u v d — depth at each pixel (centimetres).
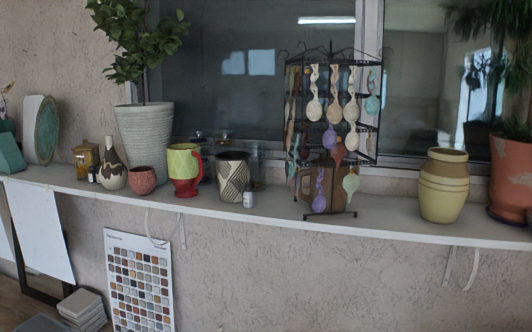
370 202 80.4
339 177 69.8
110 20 79.1
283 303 105.6
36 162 114.0
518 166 60.5
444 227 65.6
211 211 75.0
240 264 105.6
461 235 61.7
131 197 81.7
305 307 103.6
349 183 65.9
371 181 86.2
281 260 101.0
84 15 96.6
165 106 84.7
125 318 121.9
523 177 60.5
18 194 96.4
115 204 114.5
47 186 90.1
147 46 77.0
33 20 103.3
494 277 83.3
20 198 96.6
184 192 82.3
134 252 115.8
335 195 70.8
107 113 104.2
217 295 112.5
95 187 88.7
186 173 79.4
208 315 117.0
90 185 90.4
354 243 92.4
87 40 98.9
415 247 87.8
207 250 107.9
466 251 83.8
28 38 106.4
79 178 94.6
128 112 80.1
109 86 100.9
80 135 110.6
